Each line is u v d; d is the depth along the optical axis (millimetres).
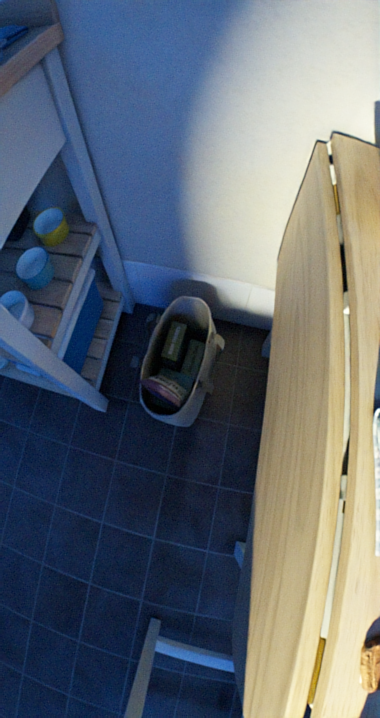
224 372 1035
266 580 319
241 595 410
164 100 431
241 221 657
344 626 176
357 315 275
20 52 274
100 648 707
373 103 343
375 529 203
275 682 204
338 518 297
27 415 976
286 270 558
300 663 183
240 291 905
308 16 271
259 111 416
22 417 973
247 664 288
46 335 576
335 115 383
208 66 367
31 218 696
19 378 871
